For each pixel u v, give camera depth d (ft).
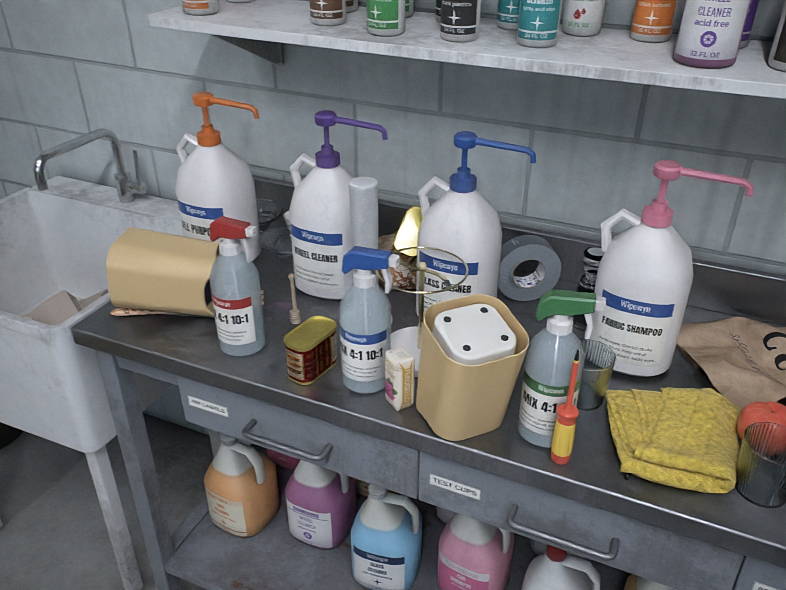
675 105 4.434
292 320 4.707
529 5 3.846
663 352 4.140
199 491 7.401
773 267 4.669
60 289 7.201
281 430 4.380
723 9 3.427
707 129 4.428
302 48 5.277
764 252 4.646
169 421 8.269
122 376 4.917
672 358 4.425
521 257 4.776
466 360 3.443
